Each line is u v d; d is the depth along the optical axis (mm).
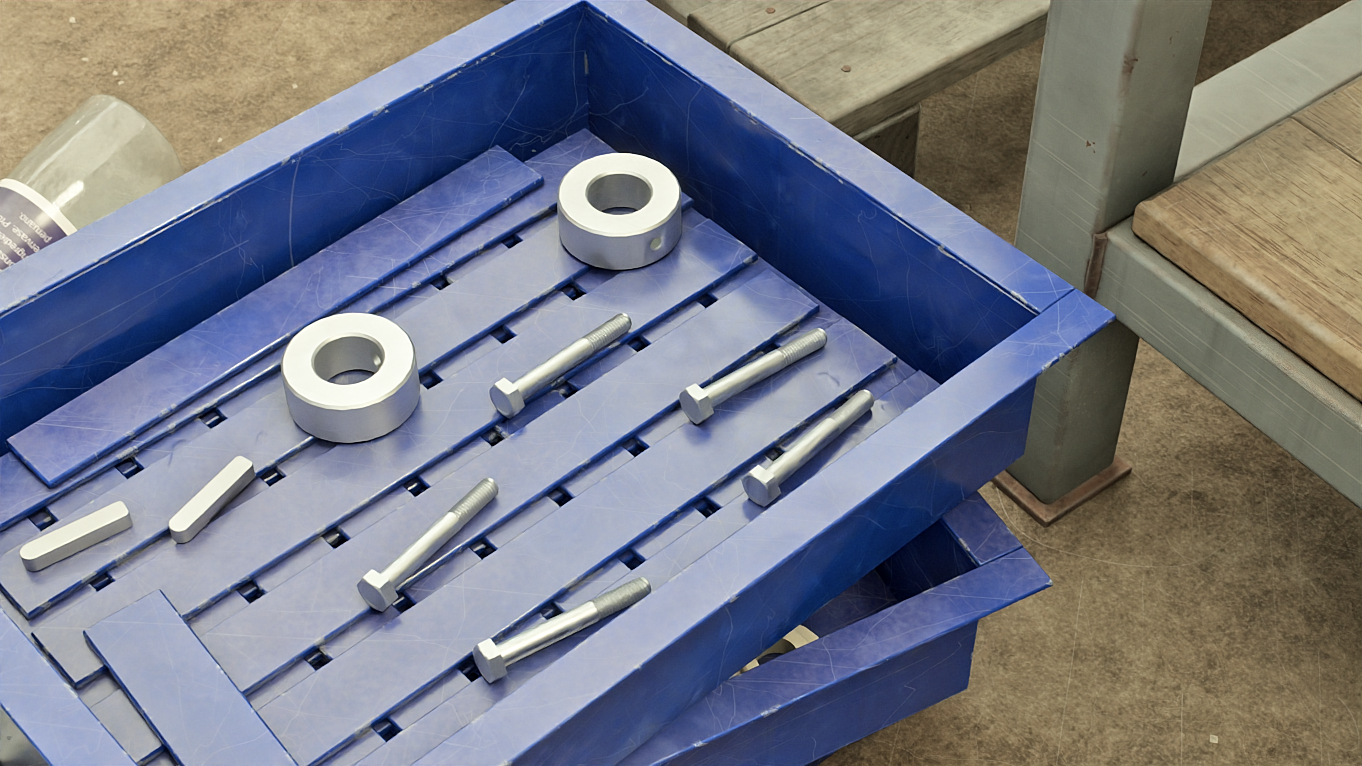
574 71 915
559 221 861
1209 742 917
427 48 871
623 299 844
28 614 739
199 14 1273
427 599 742
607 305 842
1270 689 936
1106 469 1017
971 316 798
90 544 758
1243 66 948
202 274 827
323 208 854
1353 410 805
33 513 780
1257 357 831
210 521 772
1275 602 969
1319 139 883
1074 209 880
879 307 842
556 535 762
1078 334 757
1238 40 1253
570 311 840
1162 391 1059
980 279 783
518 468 784
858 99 1027
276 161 823
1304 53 954
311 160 834
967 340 808
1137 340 955
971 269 784
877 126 1046
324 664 739
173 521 757
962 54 1055
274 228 841
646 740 729
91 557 755
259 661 724
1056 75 850
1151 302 870
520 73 892
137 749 700
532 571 751
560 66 907
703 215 908
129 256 795
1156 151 865
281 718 708
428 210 874
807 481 711
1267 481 1019
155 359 816
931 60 1048
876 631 765
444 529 753
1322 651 950
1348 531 997
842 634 764
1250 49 1247
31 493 776
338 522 768
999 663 946
